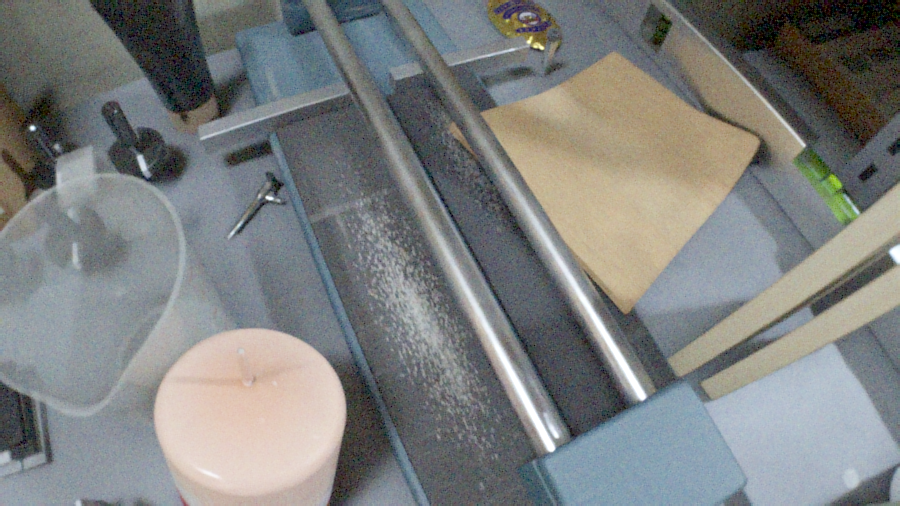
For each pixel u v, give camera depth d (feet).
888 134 1.129
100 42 1.162
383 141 0.831
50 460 0.763
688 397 0.615
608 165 1.147
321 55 1.183
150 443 0.807
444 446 0.775
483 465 0.766
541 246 0.765
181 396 0.546
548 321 0.890
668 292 1.036
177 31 0.938
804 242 1.134
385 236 0.944
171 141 1.118
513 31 1.372
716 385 0.892
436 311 0.882
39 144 0.870
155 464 0.791
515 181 0.808
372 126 0.849
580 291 0.726
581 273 0.741
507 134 1.052
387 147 0.825
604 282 0.902
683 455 0.579
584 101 1.255
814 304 1.053
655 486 0.560
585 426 0.806
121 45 1.203
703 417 0.604
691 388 0.622
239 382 0.555
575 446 0.578
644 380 0.668
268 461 0.523
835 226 1.044
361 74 0.896
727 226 1.133
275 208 1.054
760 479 0.860
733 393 0.940
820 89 2.313
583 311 0.718
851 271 0.624
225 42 1.365
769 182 1.181
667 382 0.852
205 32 1.306
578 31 1.424
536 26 1.375
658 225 1.086
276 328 0.931
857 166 1.249
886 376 0.979
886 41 2.395
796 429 0.910
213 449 0.513
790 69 2.377
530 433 0.635
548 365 0.852
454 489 0.745
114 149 0.984
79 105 1.156
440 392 0.815
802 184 1.092
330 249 0.922
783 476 0.864
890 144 1.133
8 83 1.095
